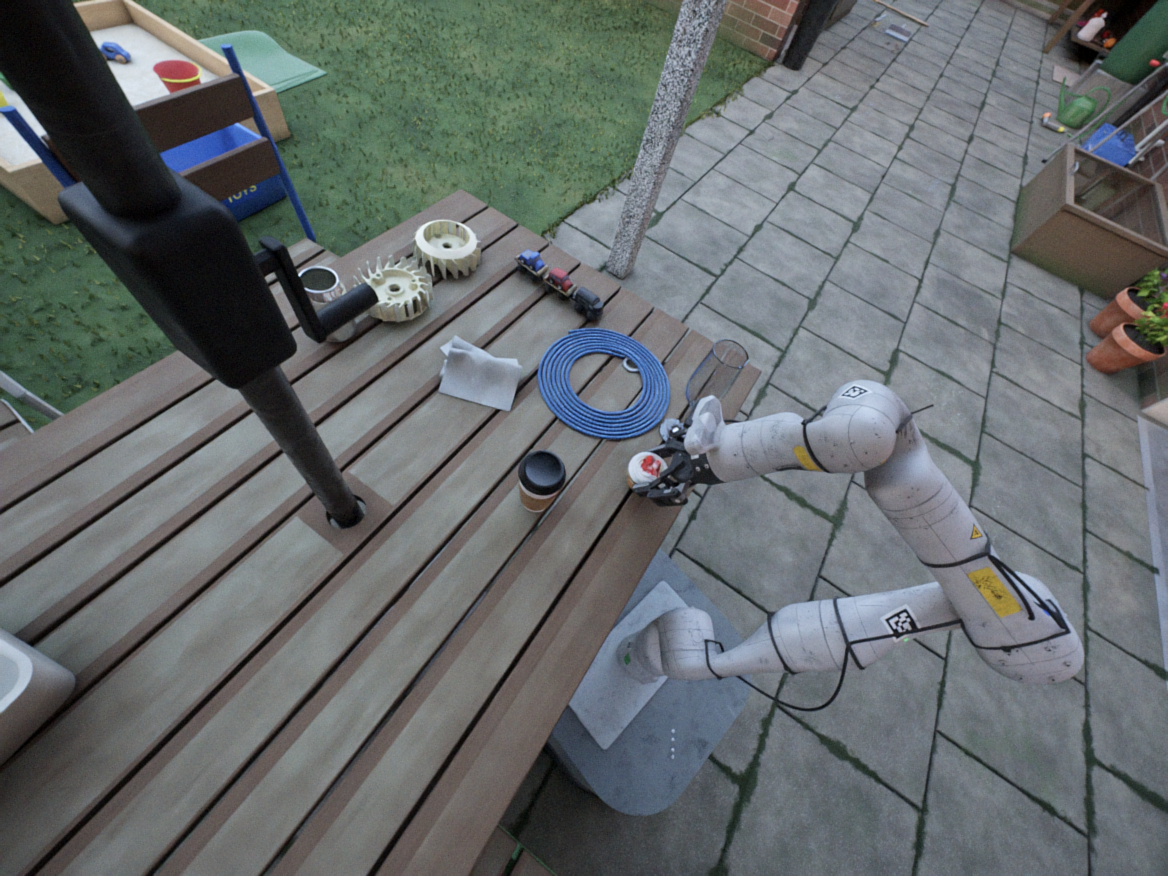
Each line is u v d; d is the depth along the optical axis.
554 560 0.671
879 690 1.390
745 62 3.755
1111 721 1.474
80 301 1.573
